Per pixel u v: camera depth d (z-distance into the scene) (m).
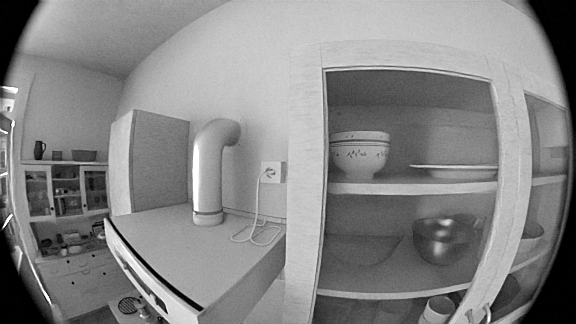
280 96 0.633
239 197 0.687
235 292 0.251
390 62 0.198
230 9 0.785
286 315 0.244
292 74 0.255
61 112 0.740
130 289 1.103
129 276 0.252
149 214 0.526
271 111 0.644
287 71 0.626
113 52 0.940
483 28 0.257
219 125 0.583
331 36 0.561
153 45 1.086
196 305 0.177
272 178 0.590
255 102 0.673
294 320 0.237
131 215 0.468
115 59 1.058
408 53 0.186
